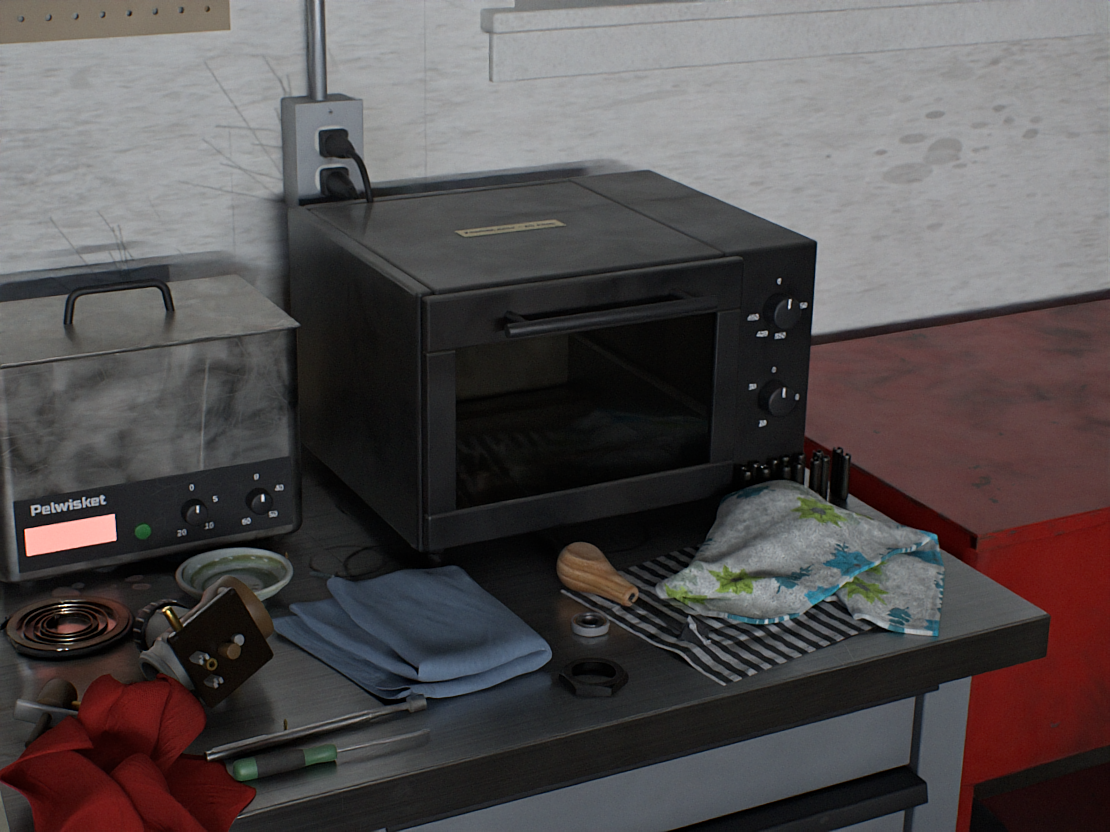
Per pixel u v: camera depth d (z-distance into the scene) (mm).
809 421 2047
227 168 1953
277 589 1586
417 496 1655
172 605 1498
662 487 1753
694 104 2187
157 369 1607
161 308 1691
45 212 1881
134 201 1919
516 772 1404
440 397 1615
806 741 1604
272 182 1980
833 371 2200
